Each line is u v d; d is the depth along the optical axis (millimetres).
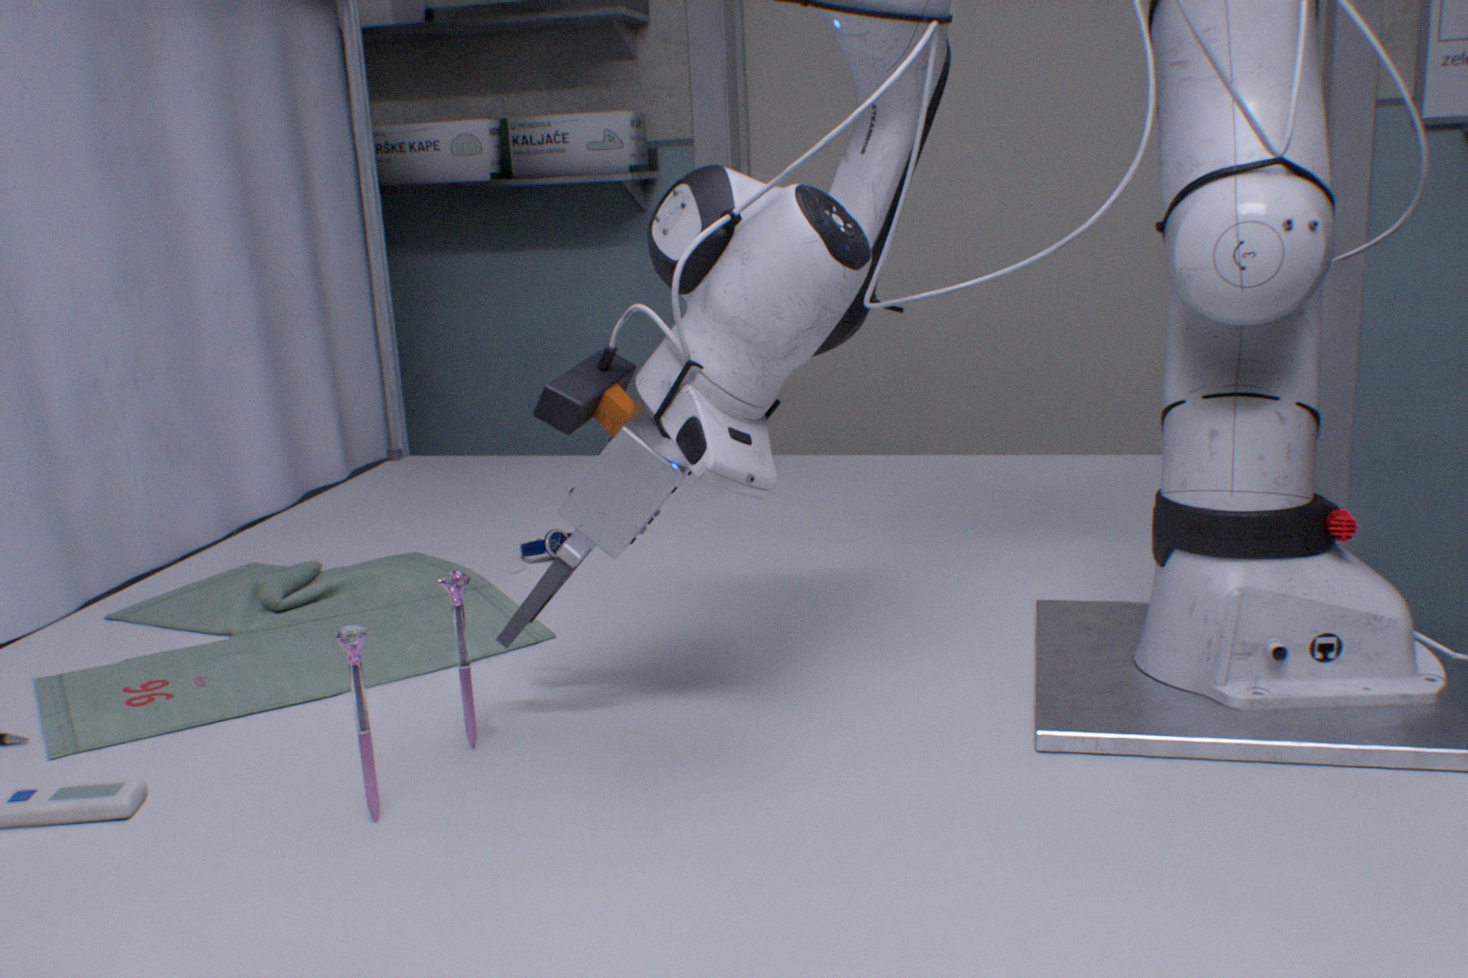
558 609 1333
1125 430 2398
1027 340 2395
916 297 963
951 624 1233
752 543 1527
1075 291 2354
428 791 953
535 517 1693
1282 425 961
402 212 2485
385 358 2056
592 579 1425
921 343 2439
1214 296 888
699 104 2304
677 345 888
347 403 2007
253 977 740
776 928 760
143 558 1536
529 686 1138
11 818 925
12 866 877
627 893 805
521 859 852
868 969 718
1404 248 2120
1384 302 2147
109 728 1085
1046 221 2335
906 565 1416
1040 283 2364
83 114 1419
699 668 1158
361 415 2042
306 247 1865
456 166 2271
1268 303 879
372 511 1768
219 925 794
